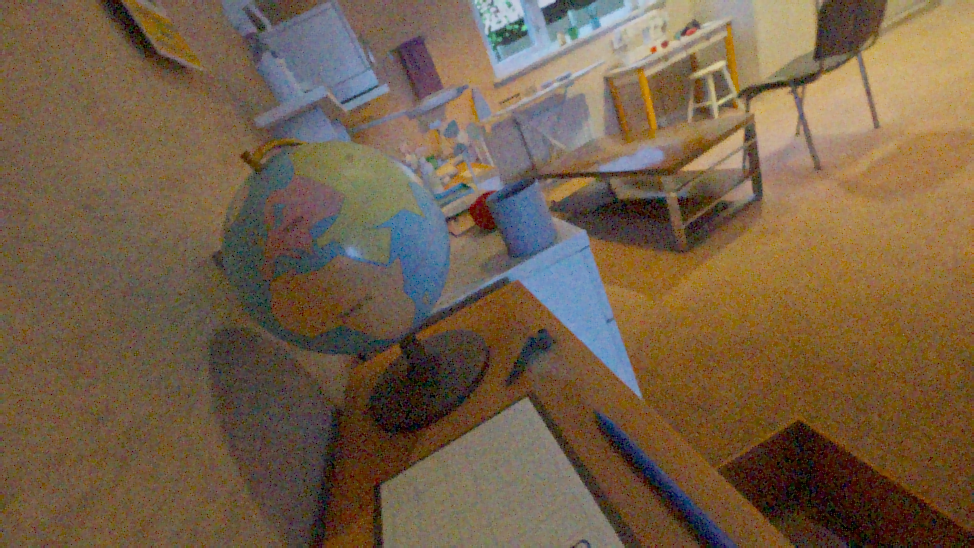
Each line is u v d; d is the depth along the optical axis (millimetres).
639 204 2220
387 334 331
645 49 3293
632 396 302
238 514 273
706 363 1291
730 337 1341
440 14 3089
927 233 1363
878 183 1721
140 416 242
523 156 3651
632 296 1781
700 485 228
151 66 502
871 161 1891
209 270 391
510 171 3667
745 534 199
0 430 175
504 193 661
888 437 899
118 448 219
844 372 1071
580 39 3391
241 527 270
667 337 1468
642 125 3862
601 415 289
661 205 2086
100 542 189
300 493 348
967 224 1323
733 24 3312
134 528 206
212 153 542
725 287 1567
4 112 261
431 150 3417
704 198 1944
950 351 1001
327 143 317
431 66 3057
